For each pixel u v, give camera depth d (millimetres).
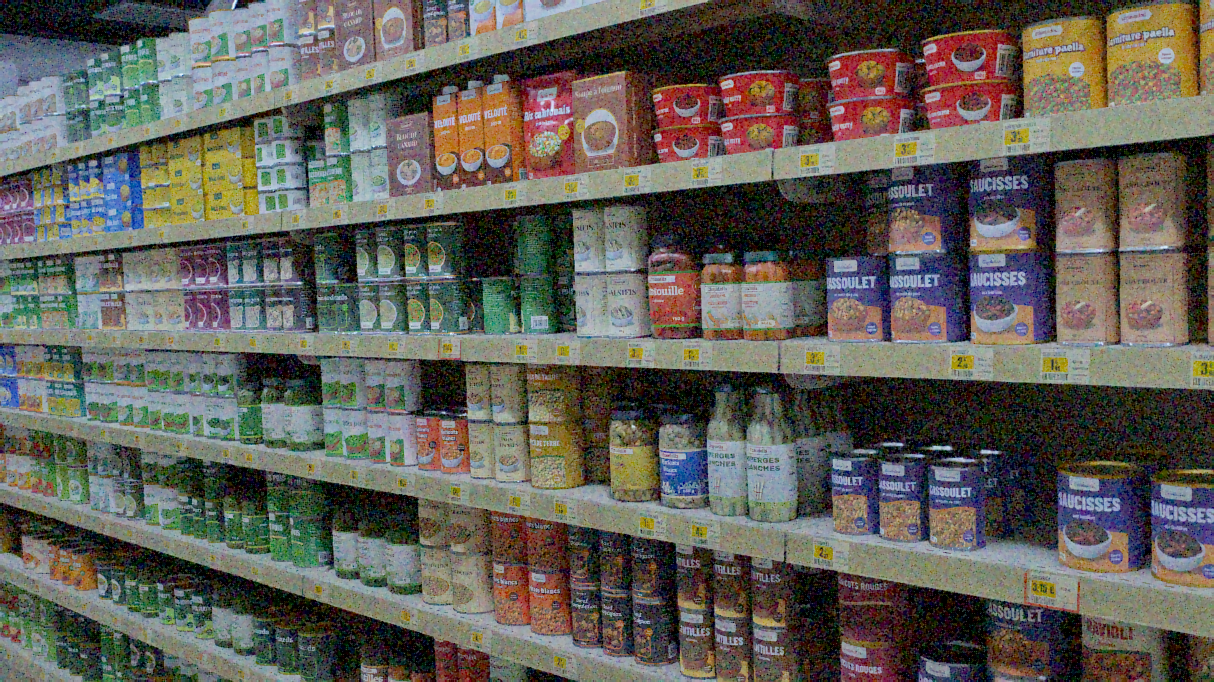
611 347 1905
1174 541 1343
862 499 1646
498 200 2073
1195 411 1719
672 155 1850
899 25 1871
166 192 3089
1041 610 1480
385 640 2549
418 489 2302
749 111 1741
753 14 1908
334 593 2549
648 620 1943
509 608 2202
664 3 1771
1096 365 1355
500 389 2170
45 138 3603
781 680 1768
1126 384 1330
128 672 3488
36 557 3910
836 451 1704
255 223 2673
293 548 2735
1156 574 1373
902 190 1556
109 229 3318
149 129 3015
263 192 2714
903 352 1531
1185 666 1475
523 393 2175
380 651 2545
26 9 6692
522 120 2119
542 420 2093
